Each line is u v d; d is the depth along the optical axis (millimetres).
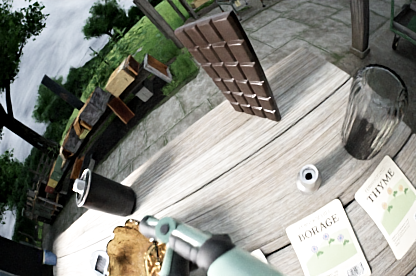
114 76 2010
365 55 826
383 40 743
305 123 211
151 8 2116
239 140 262
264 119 253
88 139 2624
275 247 158
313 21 1336
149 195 315
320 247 126
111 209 274
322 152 180
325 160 173
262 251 164
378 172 121
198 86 1840
